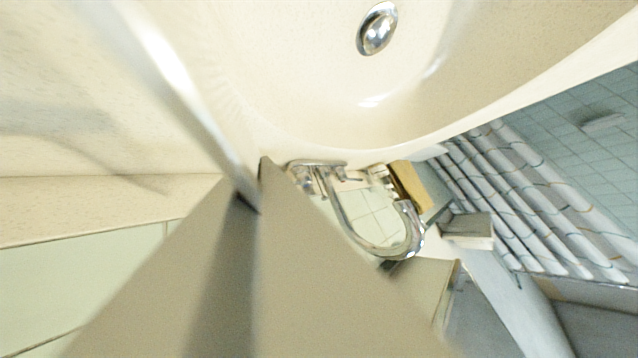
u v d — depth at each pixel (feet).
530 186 2.651
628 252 2.108
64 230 0.442
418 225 0.548
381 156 1.279
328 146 0.821
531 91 0.724
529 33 0.570
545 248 2.663
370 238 1.228
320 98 0.841
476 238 1.804
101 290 0.444
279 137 0.586
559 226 2.504
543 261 2.684
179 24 0.218
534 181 2.788
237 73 0.368
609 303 3.432
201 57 0.265
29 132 0.321
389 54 0.734
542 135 3.886
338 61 0.702
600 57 0.574
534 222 2.673
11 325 0.356
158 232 0.570
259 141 0.577
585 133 3.440
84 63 0.233
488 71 0.732
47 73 0.234
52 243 0.439
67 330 0.389
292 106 0.687
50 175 0.477
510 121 4.273
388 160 1.514
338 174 1.085
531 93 0.747
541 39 0.557
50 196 0.458
